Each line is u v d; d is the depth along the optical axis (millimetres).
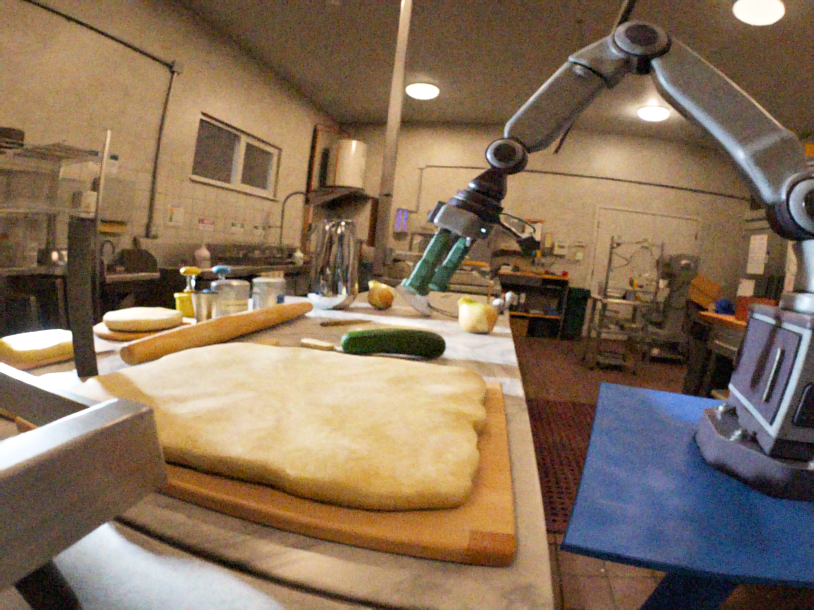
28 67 1294
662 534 247
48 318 1592
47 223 1772
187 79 2480
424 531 176
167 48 2165
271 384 323
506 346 696
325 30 2682
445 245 466
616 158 4670
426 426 262
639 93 3250
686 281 3616
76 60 1554
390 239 5552
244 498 189
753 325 398
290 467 200
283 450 216
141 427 131
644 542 239
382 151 5332
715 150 4304
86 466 105
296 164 4481
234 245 3394
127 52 1867
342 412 276
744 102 300
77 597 105
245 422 245
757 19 1449
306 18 2471
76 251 336
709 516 262
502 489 218
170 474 200
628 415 513
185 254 2914
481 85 3704
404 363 419
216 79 2784
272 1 2184
